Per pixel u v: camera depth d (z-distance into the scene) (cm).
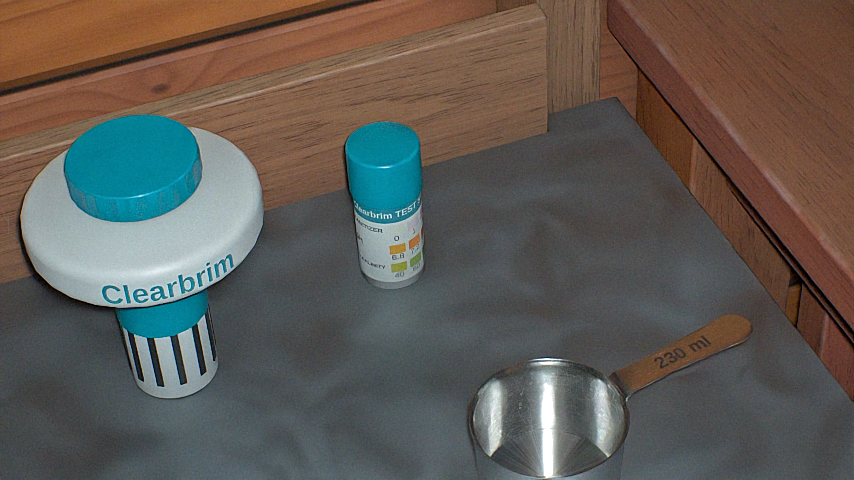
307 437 92.4
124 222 85.4
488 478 85.8
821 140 102.8
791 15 112.5
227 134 101.9
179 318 91.2
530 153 109.4
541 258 102.0
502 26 104.5
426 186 107.5
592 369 88.1
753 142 102.9
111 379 96.4
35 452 92.6
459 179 107.8
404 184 95.7
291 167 105.2
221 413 94.1
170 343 92.2
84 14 104.0
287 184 105.9
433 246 103.3
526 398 90.2
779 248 114.0
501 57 105.7
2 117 106.5
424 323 98.5
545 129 110.7
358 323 98.7
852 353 122.6
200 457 91.8
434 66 104.3
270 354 97.2
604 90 123.0
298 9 109.4
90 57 106.1
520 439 91.4
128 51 106.8
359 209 97.6
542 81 108.1
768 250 125.7
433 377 95.3
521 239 103.4
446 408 93.5
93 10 104.1
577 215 104.7
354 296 100.4
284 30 110.0
